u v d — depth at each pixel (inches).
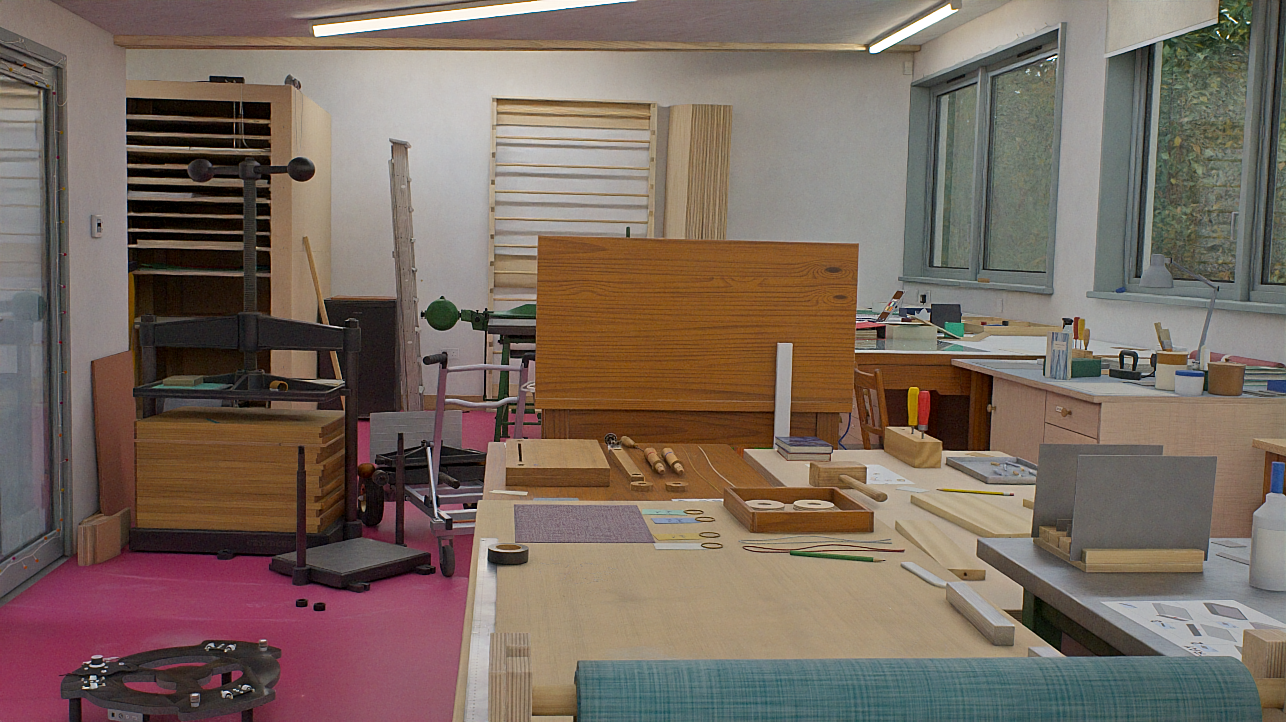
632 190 402.05
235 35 240.63
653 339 144.35
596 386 144.21
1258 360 210.12
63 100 200.51
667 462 131.39
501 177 397.88
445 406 401.83
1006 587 84.85
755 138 404.23
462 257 398.93
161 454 209.95
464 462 227.93
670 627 61.91
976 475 125.62
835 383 146.77
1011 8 327.74
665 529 83.55
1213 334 231.78
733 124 403.19
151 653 143.06
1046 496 75.70
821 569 73.98
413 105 393.45
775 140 404.88
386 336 369.29
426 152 395.07
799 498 92.04
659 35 309.36
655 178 402.39
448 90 394.03
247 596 186.86
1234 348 225.03
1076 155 288.87
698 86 401.10
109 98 223.78
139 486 210.54
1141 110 270.13
